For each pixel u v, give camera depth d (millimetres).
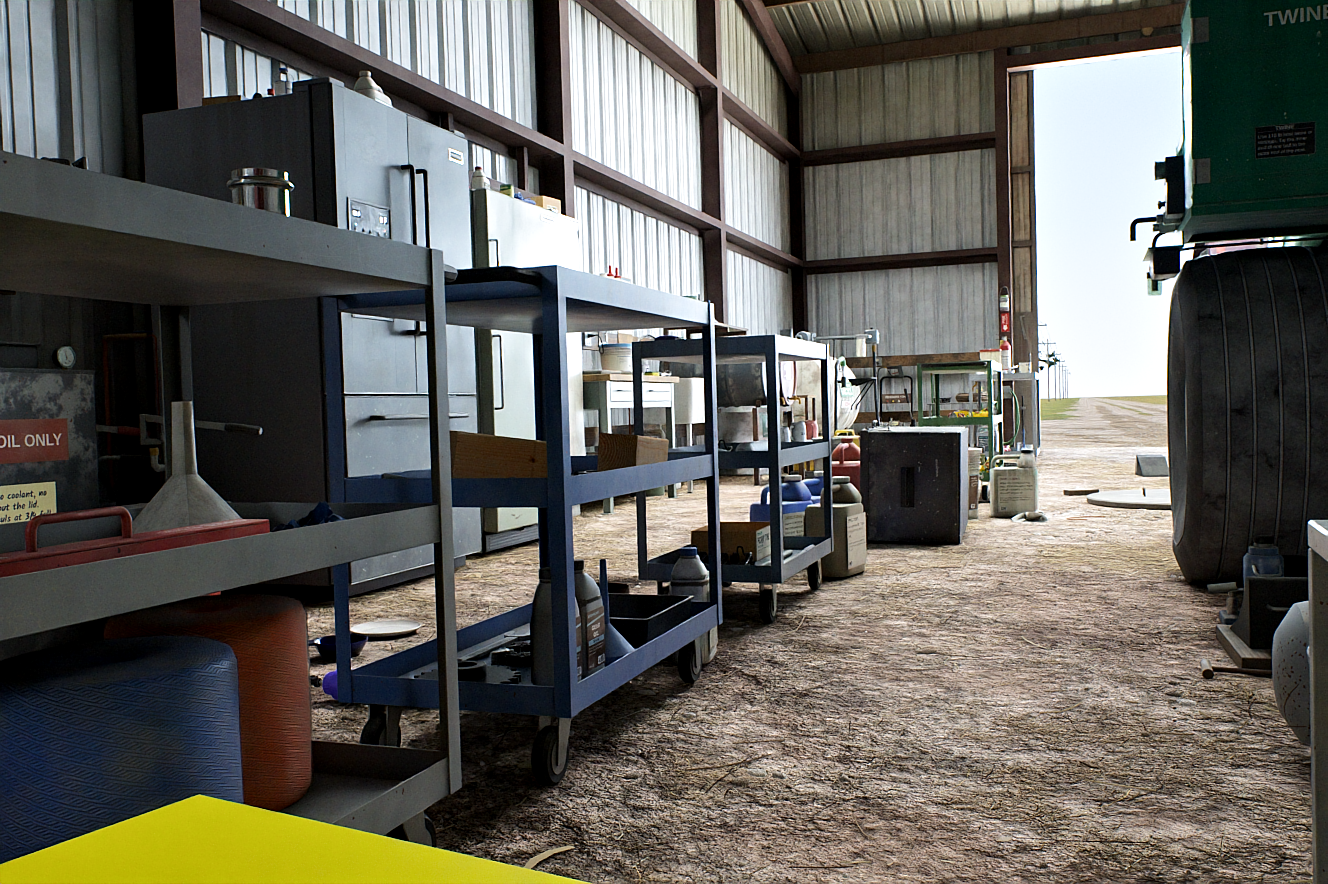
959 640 3067
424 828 1563
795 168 14994
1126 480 8646
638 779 1992
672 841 1703
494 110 7459
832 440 8965
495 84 7487
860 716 2351
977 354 14122
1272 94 3253
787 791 1908
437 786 1527
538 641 2054
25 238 1055
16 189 939
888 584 4041
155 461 3477
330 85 3894
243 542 1183
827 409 3984
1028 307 14200
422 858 374
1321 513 3391
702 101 11546
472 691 1984
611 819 1802
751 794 1893
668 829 1752
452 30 6974
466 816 1835
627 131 9655
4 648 3146
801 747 2151
